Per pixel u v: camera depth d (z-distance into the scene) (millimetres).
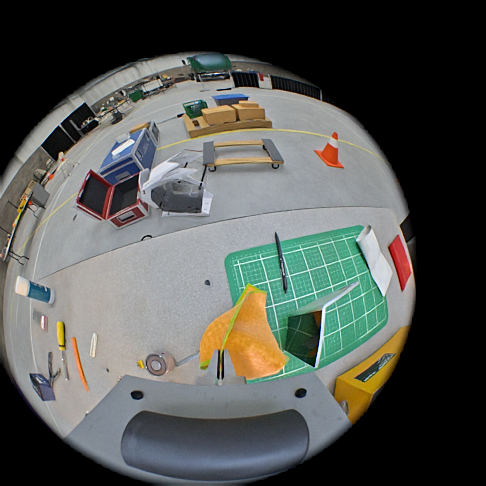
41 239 2203
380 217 270
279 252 329
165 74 6295
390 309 197
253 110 1357
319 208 343
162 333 349
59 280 503
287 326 288
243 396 59
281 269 320
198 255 383
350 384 146
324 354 245
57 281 507
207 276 364
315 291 293
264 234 361
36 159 4366
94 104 7309
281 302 307
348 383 155
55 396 354
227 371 97
